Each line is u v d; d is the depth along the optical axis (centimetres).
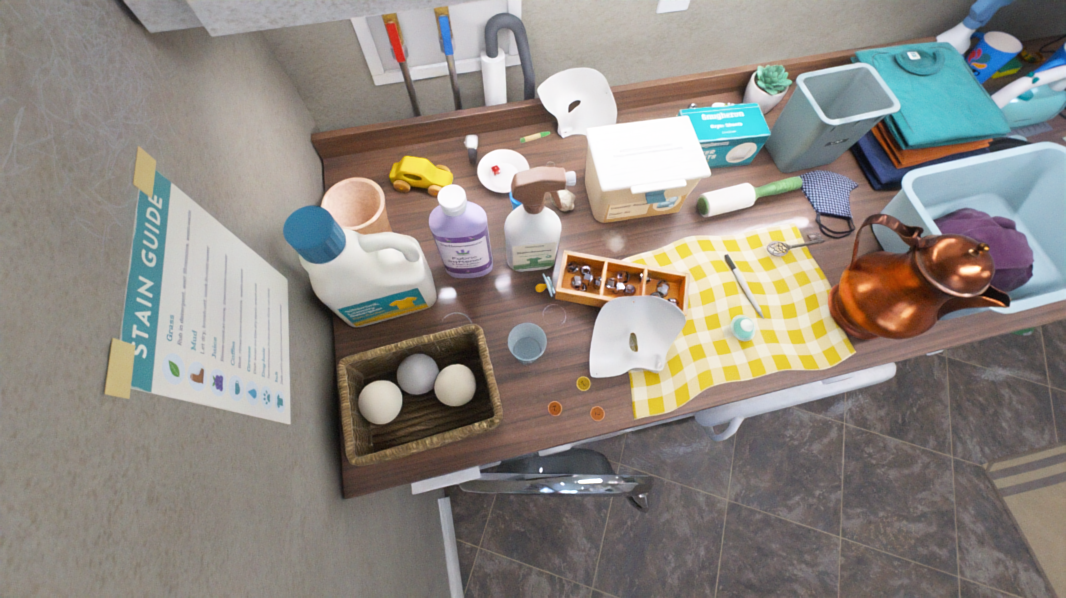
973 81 95.6
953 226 87.7
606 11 90.2
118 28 42.6
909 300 71.4
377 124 92.5
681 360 81.1
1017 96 109.8
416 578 104.7
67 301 31.8
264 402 54.5
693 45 103.3
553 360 80.5
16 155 30.2
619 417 77.0
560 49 95.8
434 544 130.1
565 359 80.7
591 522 159.9
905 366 185.8
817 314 85.4
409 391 72.5
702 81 101.4
